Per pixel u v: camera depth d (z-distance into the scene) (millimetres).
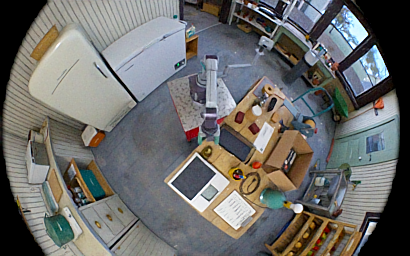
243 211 720
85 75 674
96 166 1387
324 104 2125
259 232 1362
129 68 1110
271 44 577
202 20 2477
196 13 2600
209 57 440
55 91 457
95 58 664
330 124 1990
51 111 782
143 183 1476
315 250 547
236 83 1960
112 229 772
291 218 1420
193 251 1241
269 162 684
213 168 747
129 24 1053
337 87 1614
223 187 720
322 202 1222
